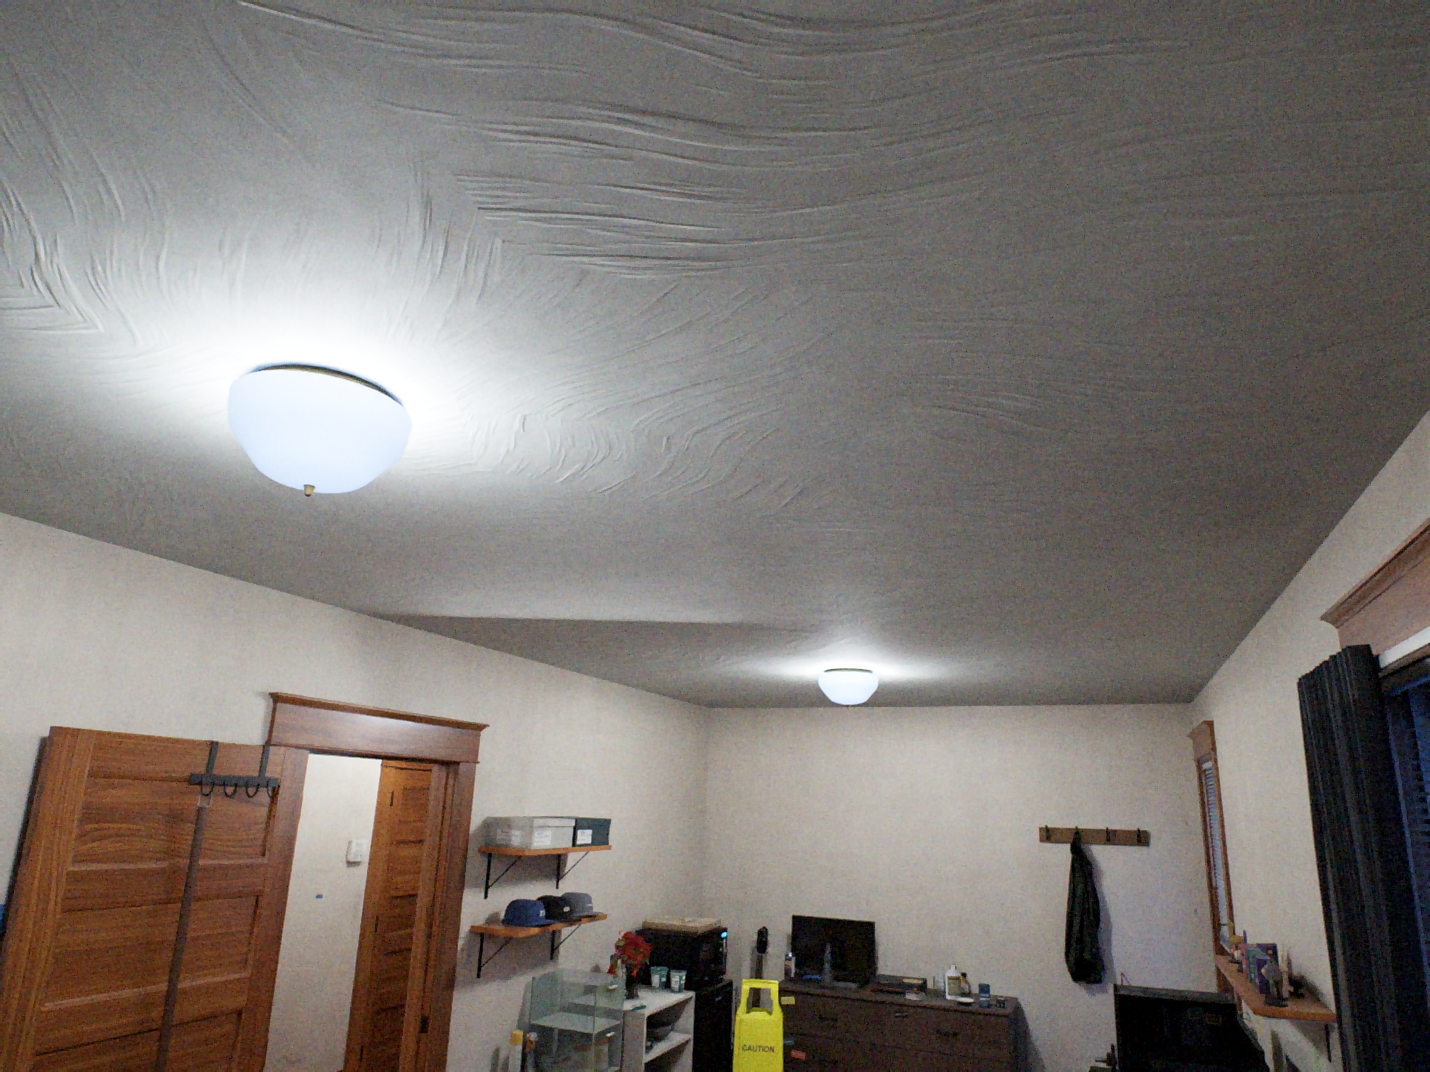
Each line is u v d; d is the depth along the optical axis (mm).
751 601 2963
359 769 5577
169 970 2515
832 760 6034
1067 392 1398
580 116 865
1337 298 1107
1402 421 1441
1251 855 3463
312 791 5222
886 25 747
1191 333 1208
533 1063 4019
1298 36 731
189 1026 2556
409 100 850
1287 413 1434
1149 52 758
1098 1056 4937
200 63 808
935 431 1566
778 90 823
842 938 5502
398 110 863
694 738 6223
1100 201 954
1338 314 1142
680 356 1337
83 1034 2254
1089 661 3899
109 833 2387
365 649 3459
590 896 4408
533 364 1379
